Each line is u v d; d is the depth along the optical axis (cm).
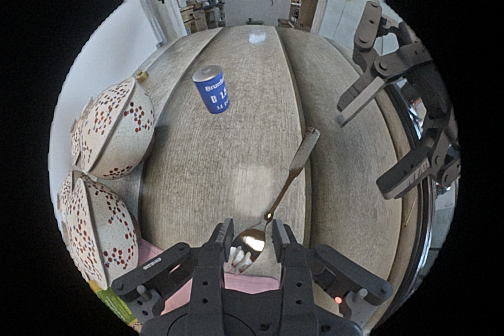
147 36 19.5
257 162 13.2
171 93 16.9
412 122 12.2
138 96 7.6
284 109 15.3
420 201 9.2
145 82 19.5
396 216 10.3
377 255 8.8
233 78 17.3
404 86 12.1
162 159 13.3
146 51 24.2
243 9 117.5
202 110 15.3
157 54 26.0
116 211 6.2
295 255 5.5
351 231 10.6
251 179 12.7
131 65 20.8
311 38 26.6
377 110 16.5
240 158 13.3
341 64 21.1
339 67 20.3
